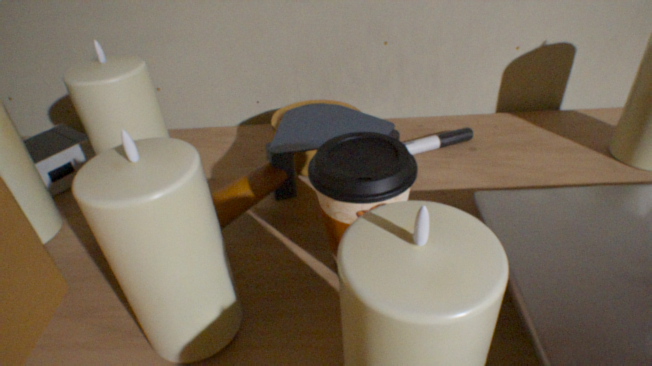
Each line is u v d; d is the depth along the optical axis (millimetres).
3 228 324
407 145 530
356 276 182
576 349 266
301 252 416
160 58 591
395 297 172
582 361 260
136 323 360
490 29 564
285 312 360
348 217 320
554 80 604
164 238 256
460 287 173
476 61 589
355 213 315
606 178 480
